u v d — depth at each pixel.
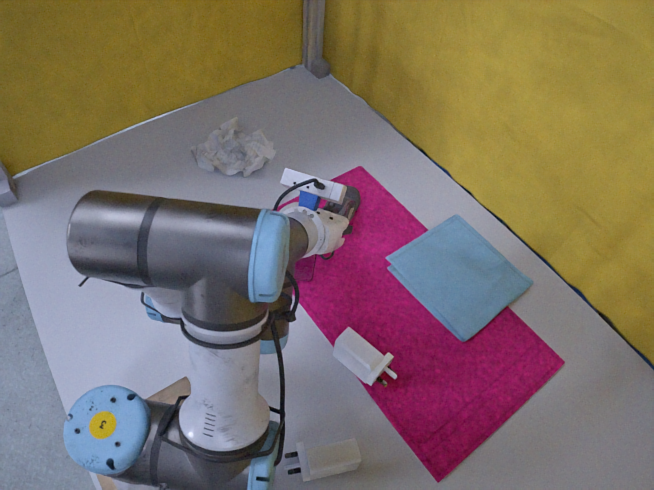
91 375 0.651
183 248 0.314
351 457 0.541
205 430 0.383
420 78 0.881
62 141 0.907
